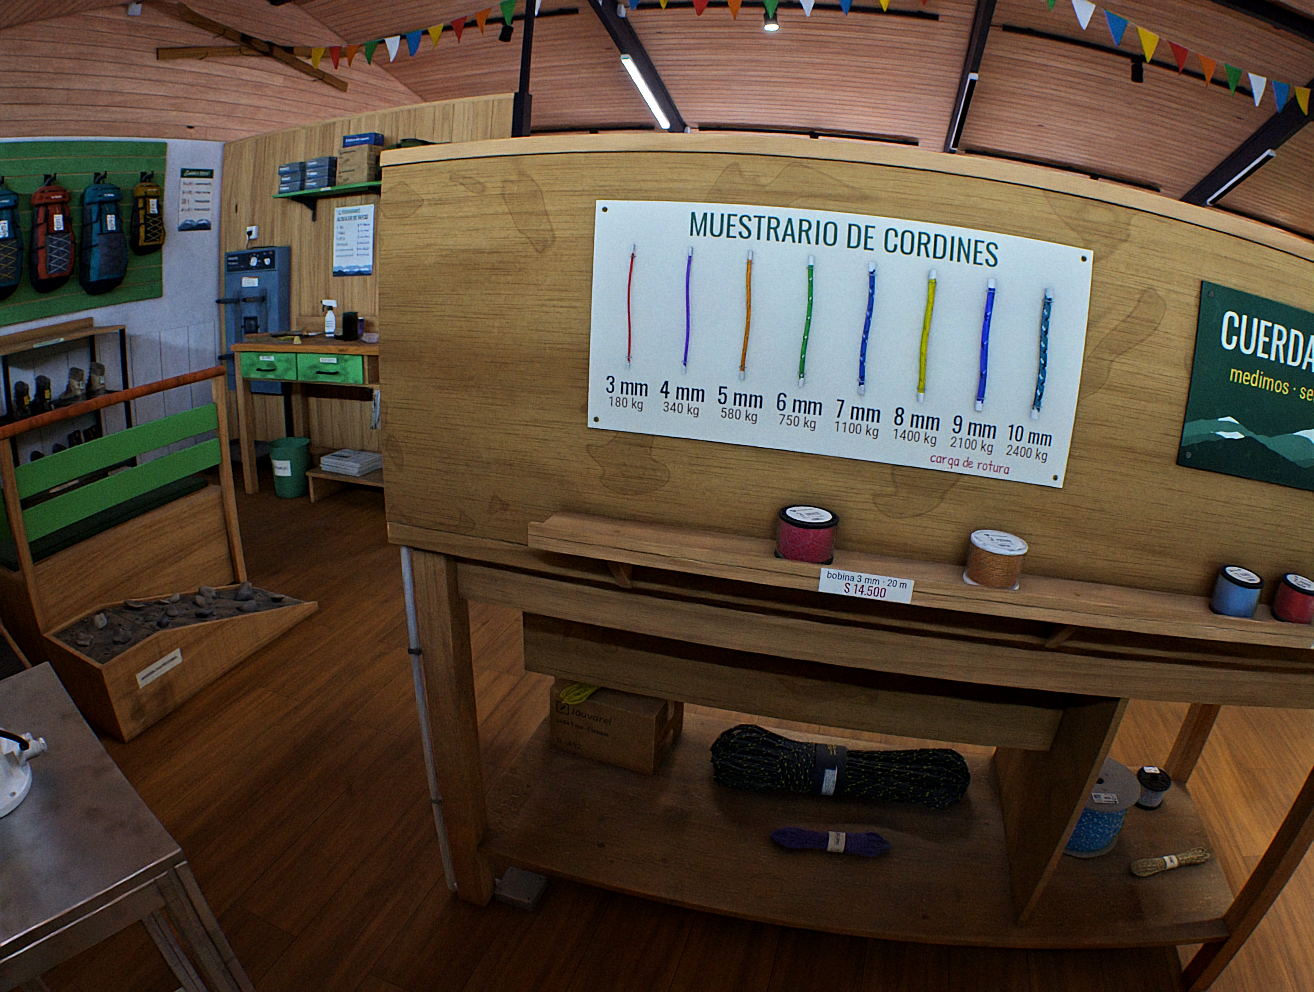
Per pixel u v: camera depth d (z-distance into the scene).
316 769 1.792
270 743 1.863
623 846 1.398
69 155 2.744
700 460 0.962
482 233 0.948
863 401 0.878
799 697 1.363
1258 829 1.474
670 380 0.937
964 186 0.769
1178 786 1.473
